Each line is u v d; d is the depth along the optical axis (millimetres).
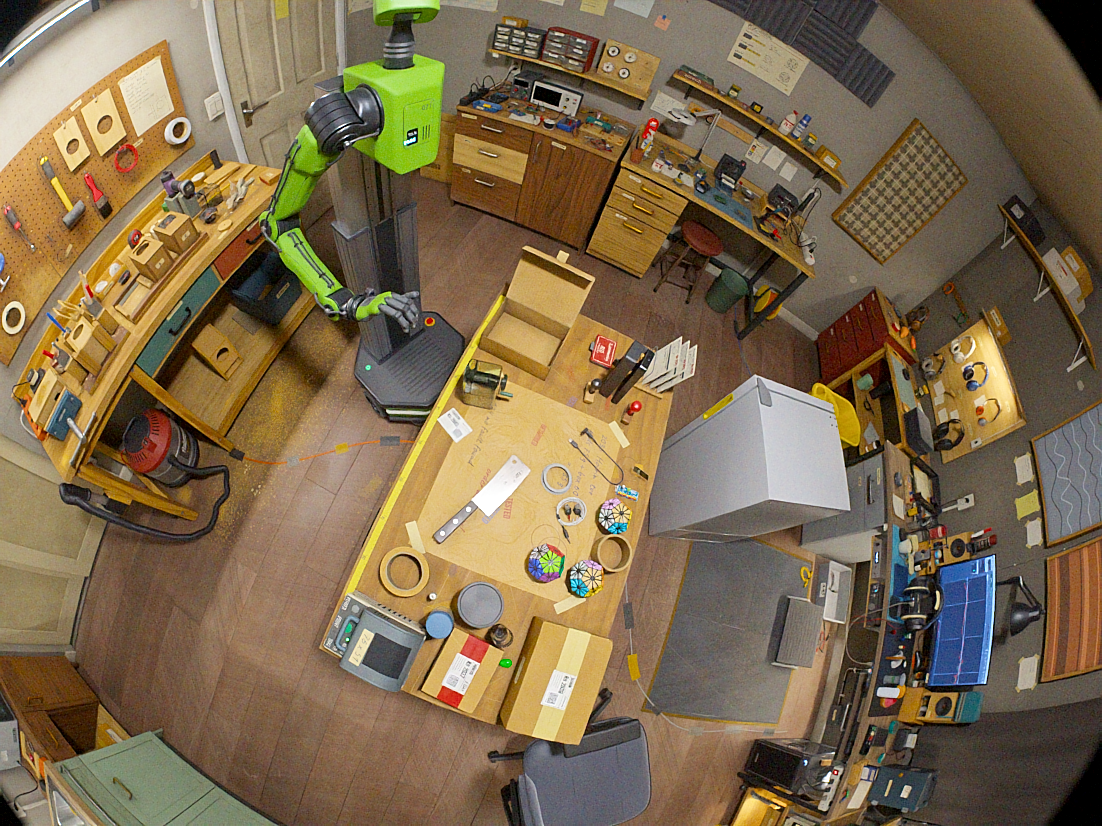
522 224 2357
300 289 1674
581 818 860
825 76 1136
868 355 2088
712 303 2524
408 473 846
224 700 1056
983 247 1214
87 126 365
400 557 772
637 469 951
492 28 1592
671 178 1764
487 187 2172
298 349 1784
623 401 1043
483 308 2118
